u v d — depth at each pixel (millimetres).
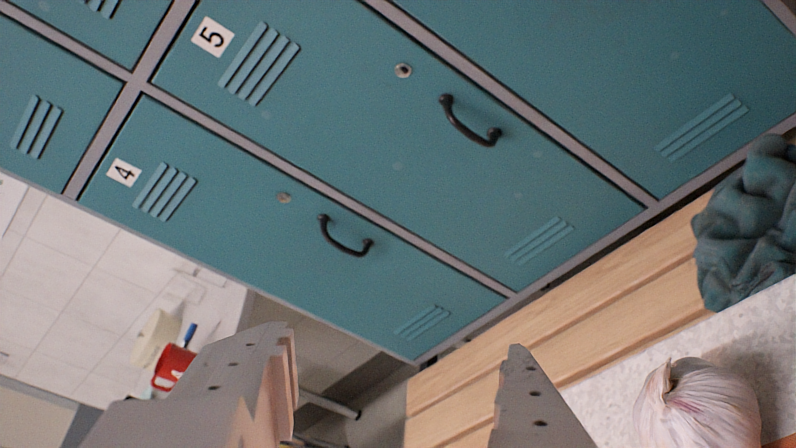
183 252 1198
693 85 900
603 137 970
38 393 2561
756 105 918
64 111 983
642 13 830
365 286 1243
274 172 1049
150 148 1026
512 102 936
